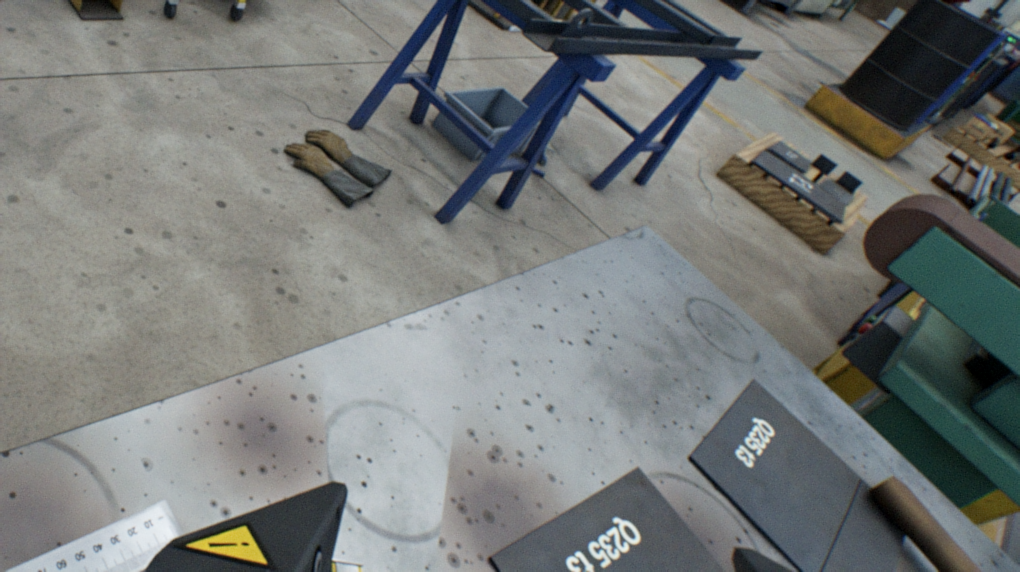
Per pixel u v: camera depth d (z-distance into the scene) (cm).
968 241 80.1
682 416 53.7
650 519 44.3
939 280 82.9
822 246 287.4
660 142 267.6
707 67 239.4
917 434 99.1
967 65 414.2
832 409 60.2
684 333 62.9
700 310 66.8
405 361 50.1
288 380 45.8
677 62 455.9
